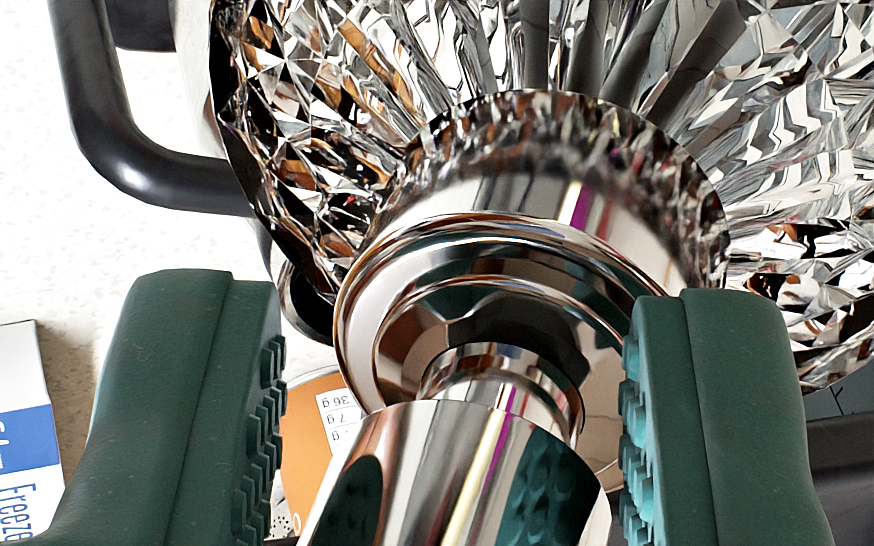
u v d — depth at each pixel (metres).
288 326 0.961
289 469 0.986
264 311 0.138
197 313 0.136
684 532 0.117
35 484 0.916
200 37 0.591
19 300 0.875
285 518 1.081
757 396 0.130
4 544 0.112
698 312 0.138
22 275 0.861
